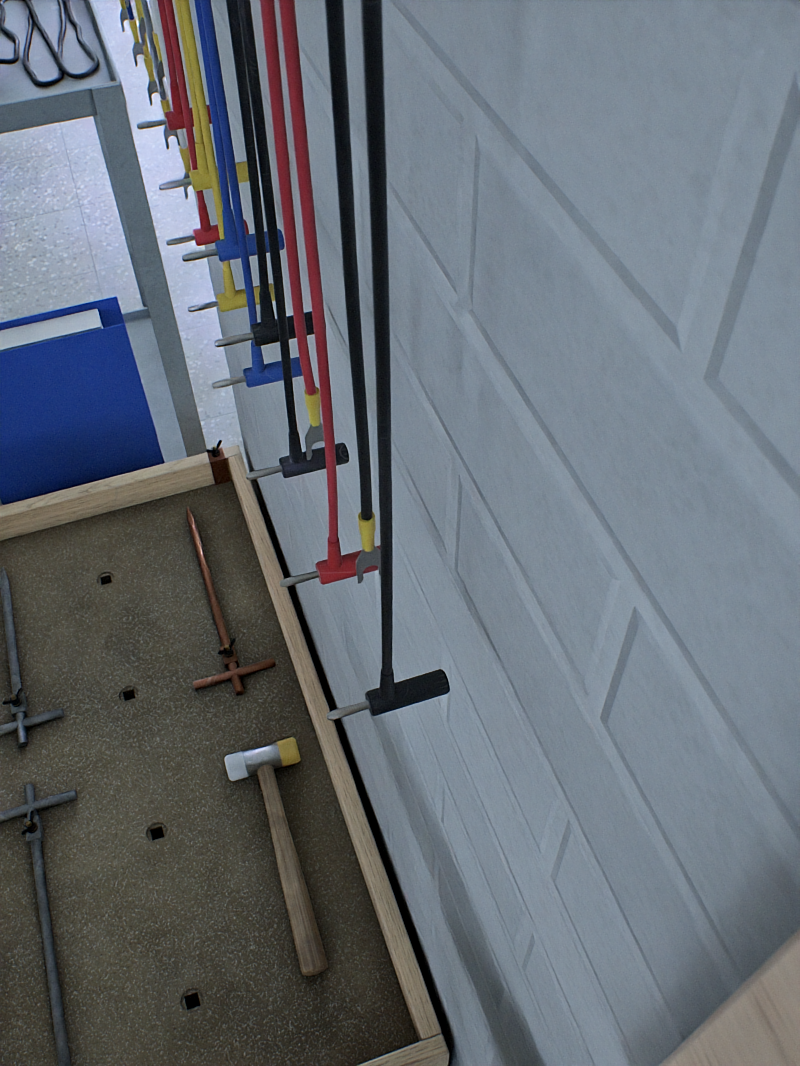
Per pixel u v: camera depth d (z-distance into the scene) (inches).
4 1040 40.10
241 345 44.79
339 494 28.64
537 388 11.61
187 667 51.47
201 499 58.89
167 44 21.21
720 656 9.05
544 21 8.95
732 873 10.04
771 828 8.98
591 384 10.15
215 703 50.09
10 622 52.93
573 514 11.60
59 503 56.54
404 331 16.71
